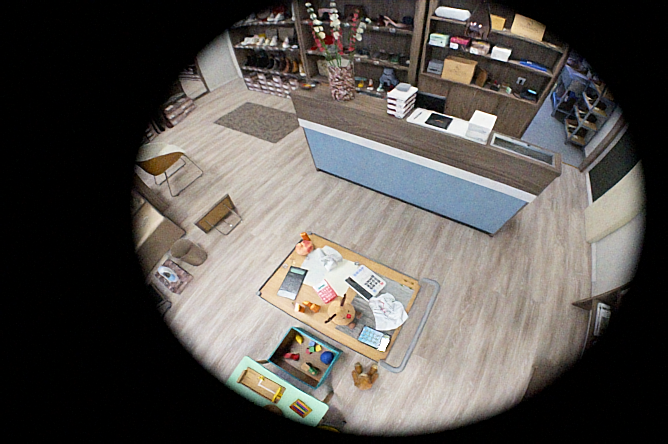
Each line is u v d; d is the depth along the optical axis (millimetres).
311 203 2444
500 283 1987
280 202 2432
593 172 2832
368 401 1392
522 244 2250
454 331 1724
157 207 2165
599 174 2663
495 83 2654
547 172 1382
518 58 2297
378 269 1227
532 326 1750
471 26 1093
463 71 2473
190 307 1683
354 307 1097
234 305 1743
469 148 1529
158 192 2431
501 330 1732
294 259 1233
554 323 1761
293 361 1518
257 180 2616
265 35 3239
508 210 1873
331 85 1619
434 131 1530
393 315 1078
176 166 2720
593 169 2857
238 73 4415
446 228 2329
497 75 2565
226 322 1651
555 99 4143
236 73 4421
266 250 2076
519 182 1563
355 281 1155
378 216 2381
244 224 2235
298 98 1835
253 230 2199
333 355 1523
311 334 1633
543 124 3799
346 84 1599
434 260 2103
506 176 1575
